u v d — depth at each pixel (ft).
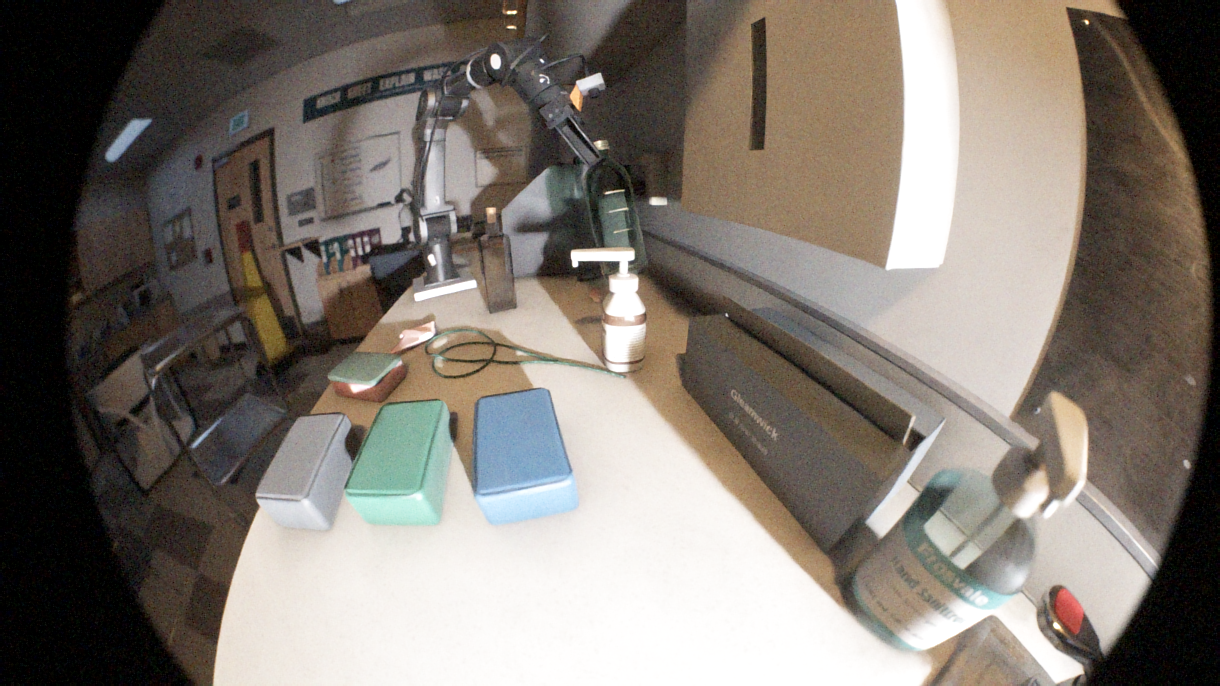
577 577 0.534
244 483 2.209
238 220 4.451
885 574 0.345
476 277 2.455
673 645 0.399
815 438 0.599
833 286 1.033
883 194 0.480
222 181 3.588
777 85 0.657
